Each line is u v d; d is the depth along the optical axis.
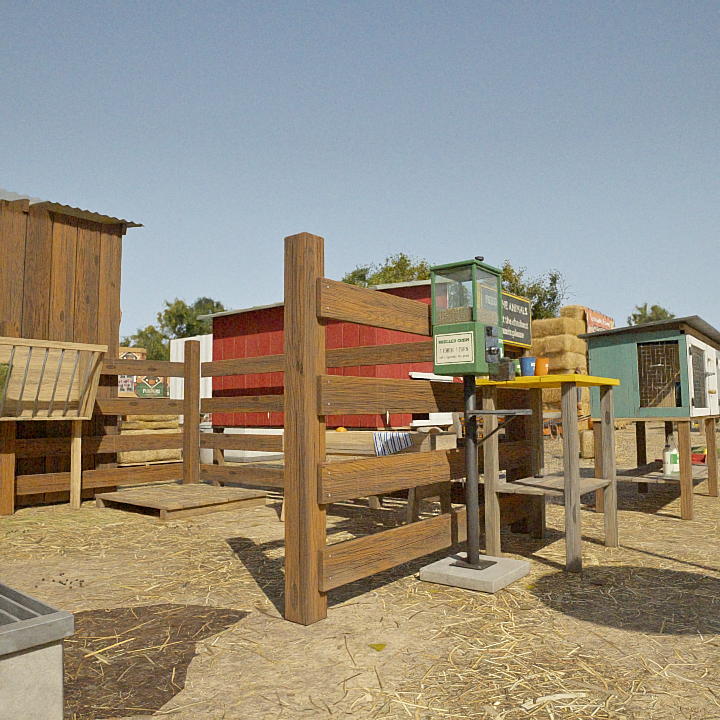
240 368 4.809
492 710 1.288
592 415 3.805
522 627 1.793
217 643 1.694
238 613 1.950
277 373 4.757
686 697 1.310
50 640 0.662
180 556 2.746
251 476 4.655
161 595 2.135
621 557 2.613
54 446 4.208
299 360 1.912
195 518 3.750
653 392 4.219
